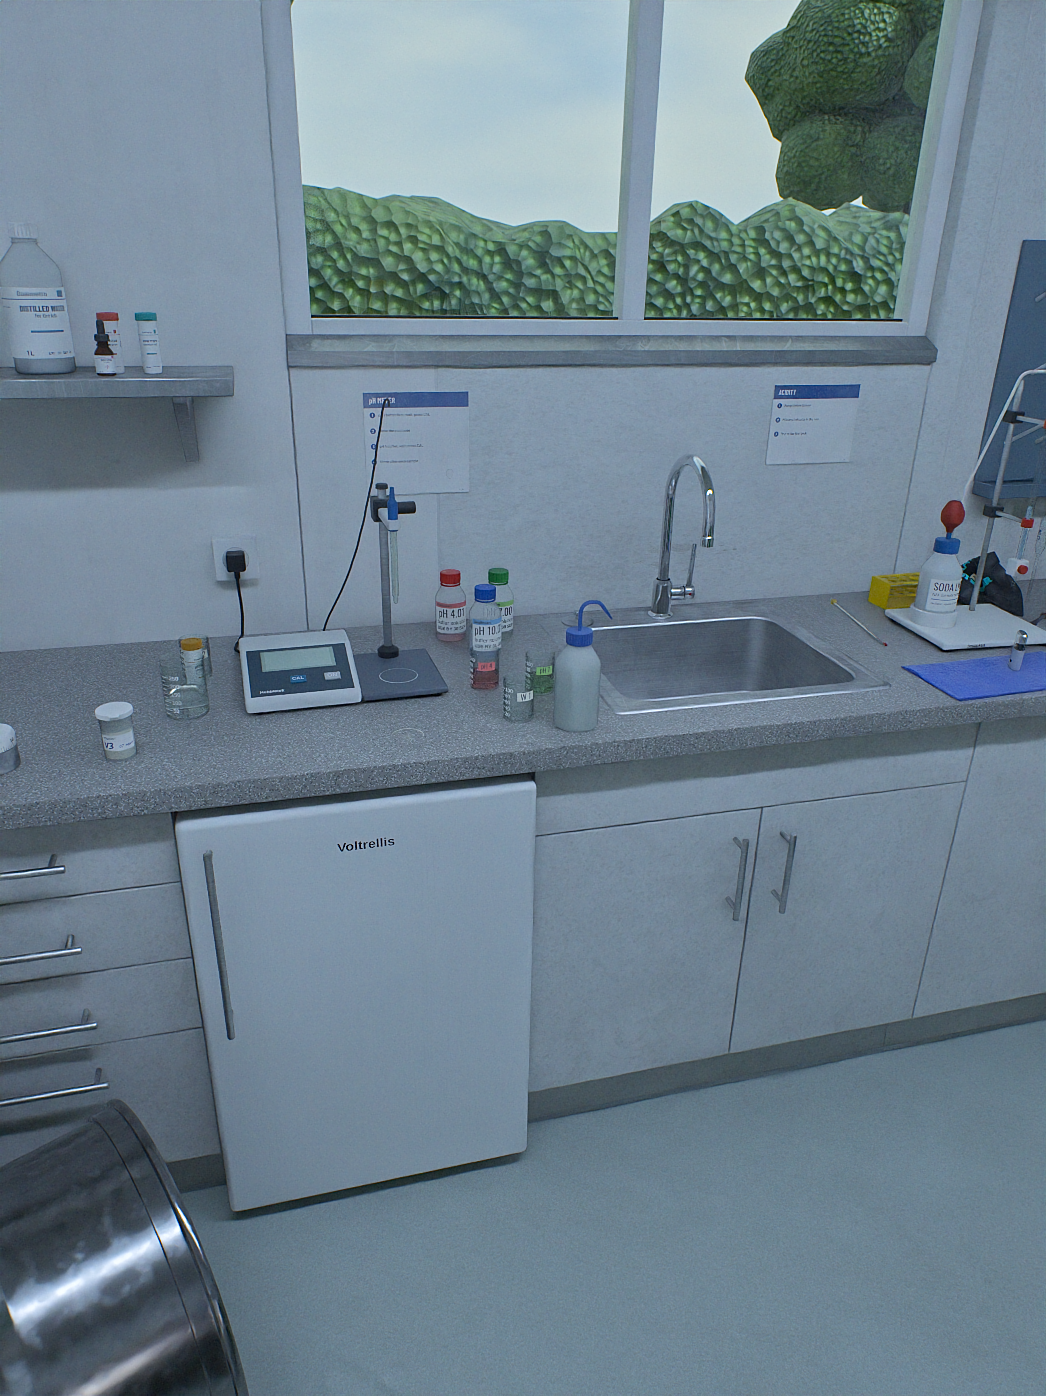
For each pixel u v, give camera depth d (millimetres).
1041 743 1833
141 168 1634
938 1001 2054
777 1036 1968
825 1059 2131
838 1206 1809
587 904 1704
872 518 2273
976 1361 1554
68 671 1756
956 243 2058
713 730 1578
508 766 1504
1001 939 2027
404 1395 1492
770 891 1804
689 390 2035
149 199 1655
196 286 1725
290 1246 1716
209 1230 1741
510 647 1907
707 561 2206
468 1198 1810
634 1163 1888
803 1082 2085
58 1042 1539
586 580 2147
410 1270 1678
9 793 1351
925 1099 2048
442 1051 1700
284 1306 1617
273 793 1419
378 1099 1706
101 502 1826
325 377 1840
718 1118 1992
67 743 1494
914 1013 2049
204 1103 1661
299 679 1627
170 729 1545
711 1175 1866
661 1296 1644
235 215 1697
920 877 1892
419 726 1571
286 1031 1596
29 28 1524
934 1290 1662
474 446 1965
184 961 1539
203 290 1730
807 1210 1800
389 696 1648
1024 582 2378
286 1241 1724
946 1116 2007
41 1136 1601
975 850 1902
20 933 1447
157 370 1634
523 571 2100
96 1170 1270
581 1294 1644
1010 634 1962
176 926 1510
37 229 1631
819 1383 1519
